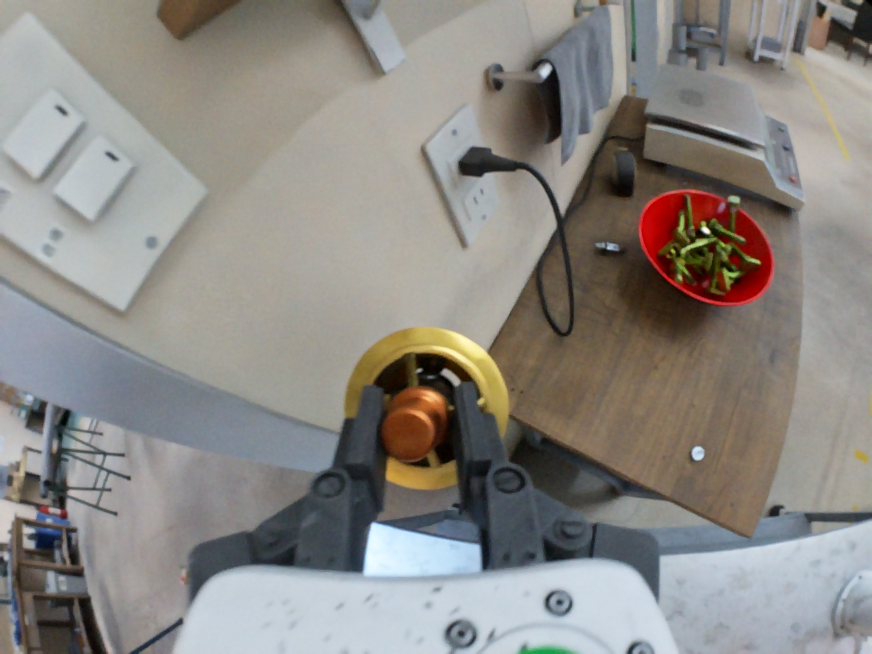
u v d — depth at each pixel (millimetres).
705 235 355
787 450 655
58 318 79
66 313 85
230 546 67
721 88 369
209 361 155
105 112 66
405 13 146
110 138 73
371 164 189
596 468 809
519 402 413
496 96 252
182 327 136
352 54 139
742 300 285
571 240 488
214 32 84
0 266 55
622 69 558
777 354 285
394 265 246
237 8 84
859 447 484
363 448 89
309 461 242
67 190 64
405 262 254
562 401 391
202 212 123
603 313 418
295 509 78
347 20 125
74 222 74
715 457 282
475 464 85
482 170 235
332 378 240
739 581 277
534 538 64
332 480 82
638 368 368
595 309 425
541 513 75
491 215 330
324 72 134
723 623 256
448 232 283
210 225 129
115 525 1785
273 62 112
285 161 145
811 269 803
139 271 105
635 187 484
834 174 827
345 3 112
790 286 303
